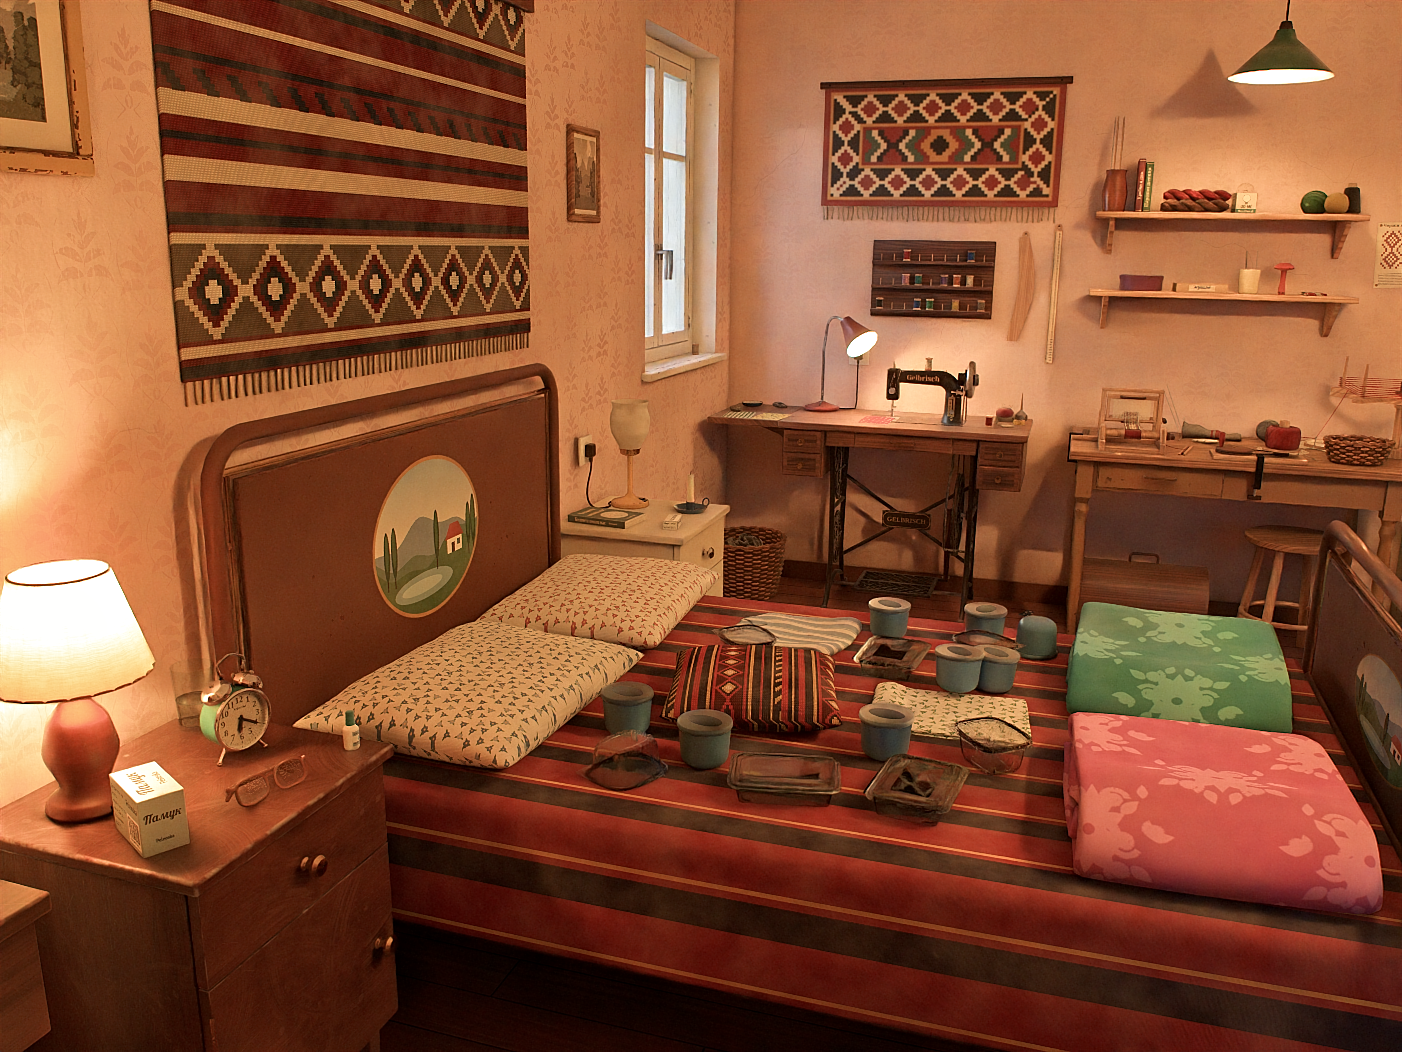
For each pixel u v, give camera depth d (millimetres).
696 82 4443
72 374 1671
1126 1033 1593
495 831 1891
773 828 1805
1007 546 4664
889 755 2029
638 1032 2074
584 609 2554
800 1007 1743
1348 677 2271
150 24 1748
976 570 4726
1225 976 1558
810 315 4708
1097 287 4340
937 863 1708
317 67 2125
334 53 2168
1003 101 4293
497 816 1890
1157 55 4102
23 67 1531
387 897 1862
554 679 2140
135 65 1728
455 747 1927
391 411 2478
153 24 1745
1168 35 4076
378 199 2348
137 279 1772
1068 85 4216
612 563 2866
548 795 1904
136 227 1761
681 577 2818
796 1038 2063
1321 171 4020
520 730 1958
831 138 4519
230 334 1969
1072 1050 1619
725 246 4675
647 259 4197
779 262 4699
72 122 1612
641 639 2480
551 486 3144
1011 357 4496
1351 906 1551
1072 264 4350
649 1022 2101
